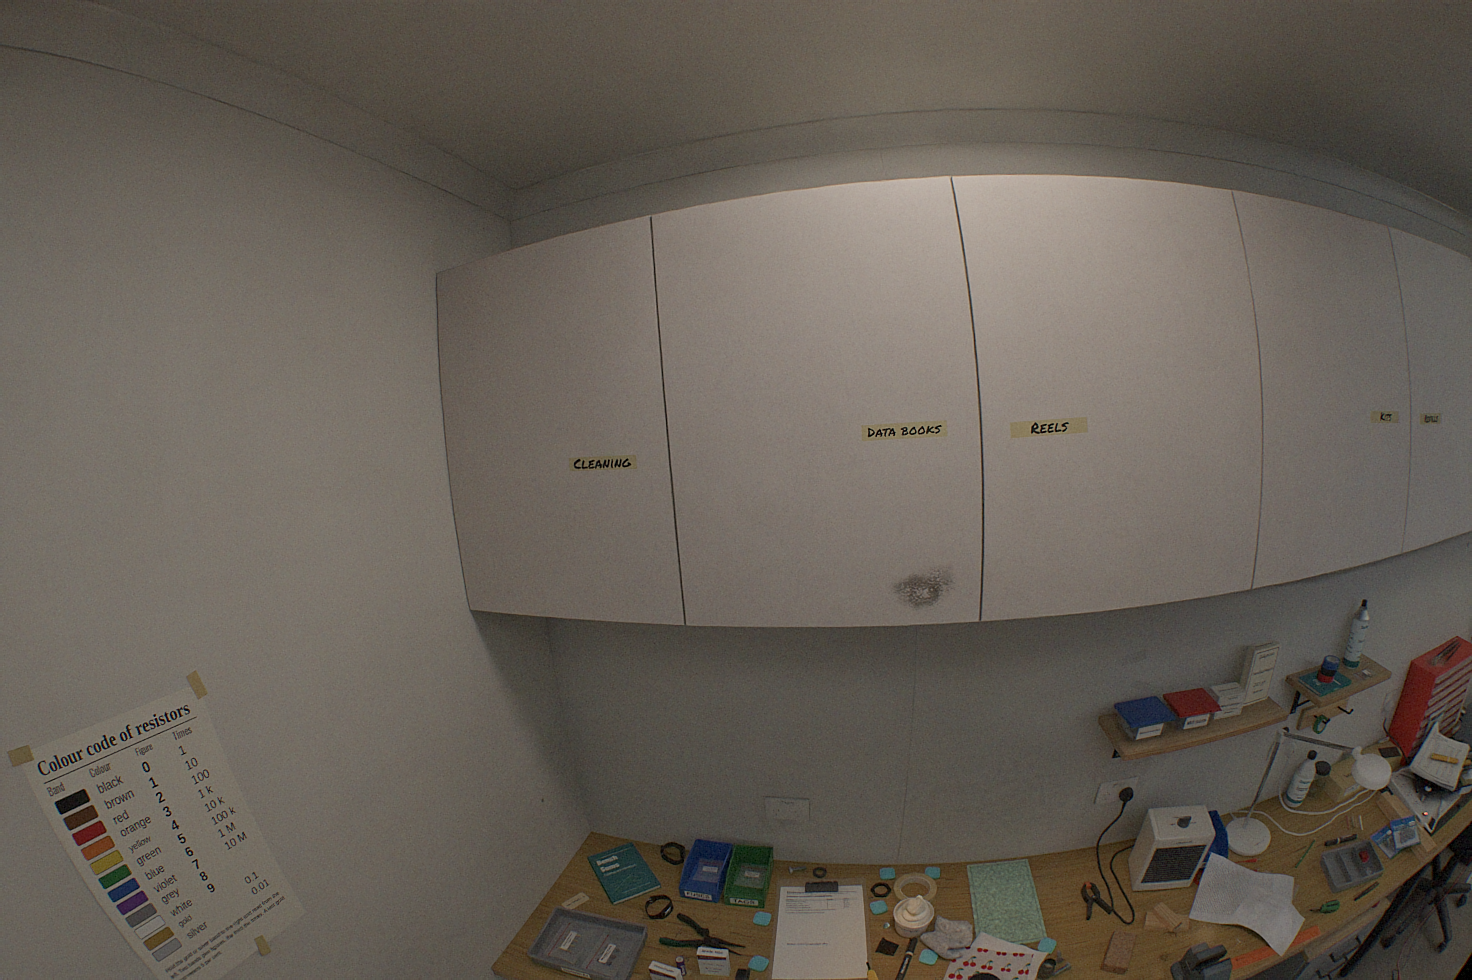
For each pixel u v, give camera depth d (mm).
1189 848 742
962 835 1066
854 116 918
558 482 929
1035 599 730
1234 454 605
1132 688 923
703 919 1013
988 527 742
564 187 1137
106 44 215
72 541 308
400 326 875
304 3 383
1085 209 641
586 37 630
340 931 527
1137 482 666
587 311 879
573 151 997
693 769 1240
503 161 986
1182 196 581
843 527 803
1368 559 499
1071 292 667
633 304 855
